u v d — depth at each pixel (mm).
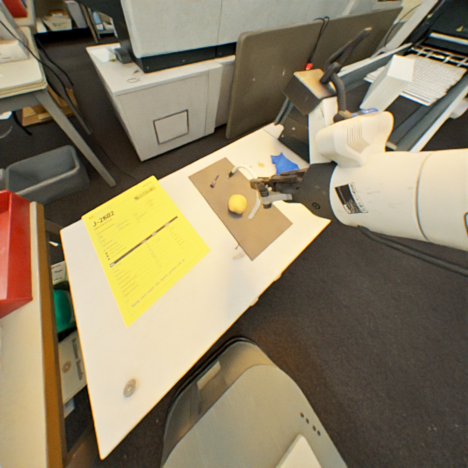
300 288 838
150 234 397
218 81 1088
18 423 234
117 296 324
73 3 2415
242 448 395
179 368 271
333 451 397
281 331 738
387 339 736
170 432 465
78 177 1046
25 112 1567
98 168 963
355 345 720
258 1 950
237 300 327
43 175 1133
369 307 802
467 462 559
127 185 1165
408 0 2108
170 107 1031
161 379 263
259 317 764
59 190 1034
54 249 903
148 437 565
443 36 837
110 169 1244
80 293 325
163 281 341
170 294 329
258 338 722
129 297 323
